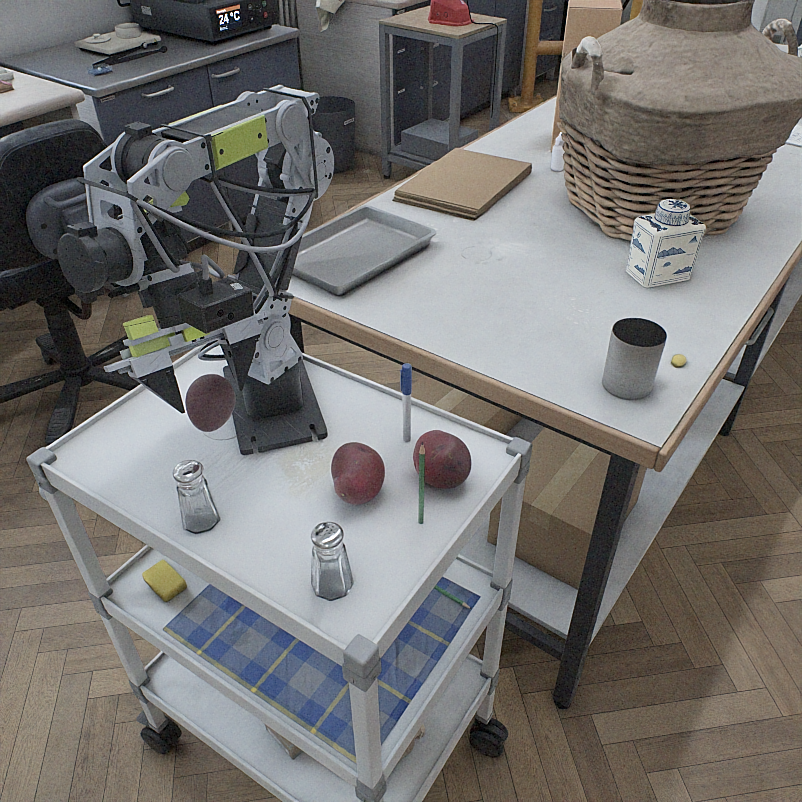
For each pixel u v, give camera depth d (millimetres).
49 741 1598
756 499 2128
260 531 933
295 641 1160
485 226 1590
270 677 1113
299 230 887
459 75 3349
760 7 2406
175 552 914
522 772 1539
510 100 4840
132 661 1351
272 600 853
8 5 2857
